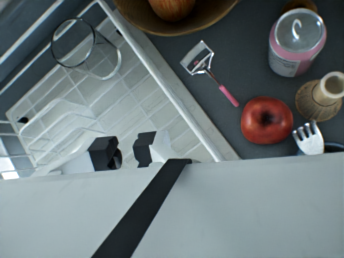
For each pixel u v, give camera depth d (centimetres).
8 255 6.8
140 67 52.2
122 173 9.2
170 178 8.0
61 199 8.5
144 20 46.9
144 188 8.2
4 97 62.4
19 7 50.6
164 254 6.1
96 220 7.4
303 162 8.1
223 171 8.3
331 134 42.2
